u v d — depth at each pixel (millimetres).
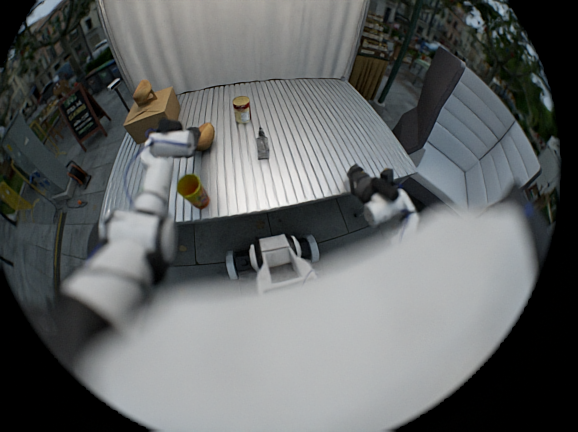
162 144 369
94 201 1224
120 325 67
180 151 386
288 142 741
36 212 883
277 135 771
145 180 293
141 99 610
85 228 1035
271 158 690
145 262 173
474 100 698
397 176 652
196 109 878
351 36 846
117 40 526
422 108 964
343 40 884
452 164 1077
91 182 1351
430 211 1265
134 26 517
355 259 64
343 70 1075
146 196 268
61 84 1230
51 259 654
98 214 1152
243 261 869
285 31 800
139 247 183
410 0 3942
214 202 576
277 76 1069
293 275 447
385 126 845
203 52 813
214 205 570
